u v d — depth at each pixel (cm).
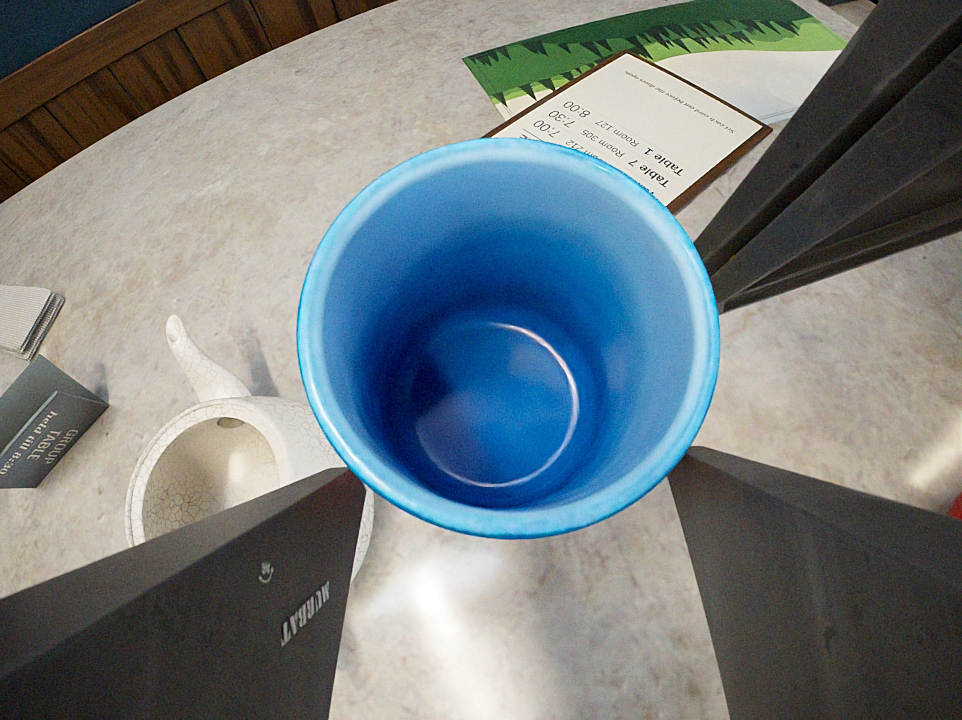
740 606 7.4
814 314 30.2
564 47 44.6
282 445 21.8
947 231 9.3
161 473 25.5
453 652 24.9
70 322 38.4
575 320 16.6
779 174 9.0
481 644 25.0
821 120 8.0
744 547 7.3
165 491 26.3
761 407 28.2
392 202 10.3
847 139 7.8
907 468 25.4
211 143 45.6
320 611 8.6
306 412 25.4
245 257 38.2
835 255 9.5
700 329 9.4
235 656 5.8
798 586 5.6
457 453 17.6
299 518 8.2
